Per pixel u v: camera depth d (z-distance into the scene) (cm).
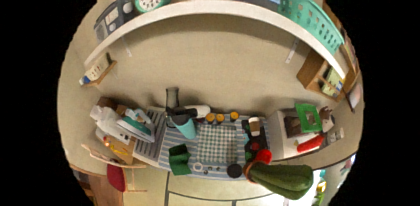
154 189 77.7
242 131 50.2
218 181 92.6
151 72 38.1
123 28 6.5
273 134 48.9
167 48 28.2
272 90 39.4
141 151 43.2
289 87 35.4
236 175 29.4
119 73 37.8
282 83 34.6
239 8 5.9
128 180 74.7
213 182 91.8
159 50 28.7
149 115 57.4
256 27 19.3
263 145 45.0
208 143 46.1
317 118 29.4
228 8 6.1
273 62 27.7
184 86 44.8
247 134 49.1
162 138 49.3
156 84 45.1
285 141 38.1
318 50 5.7
